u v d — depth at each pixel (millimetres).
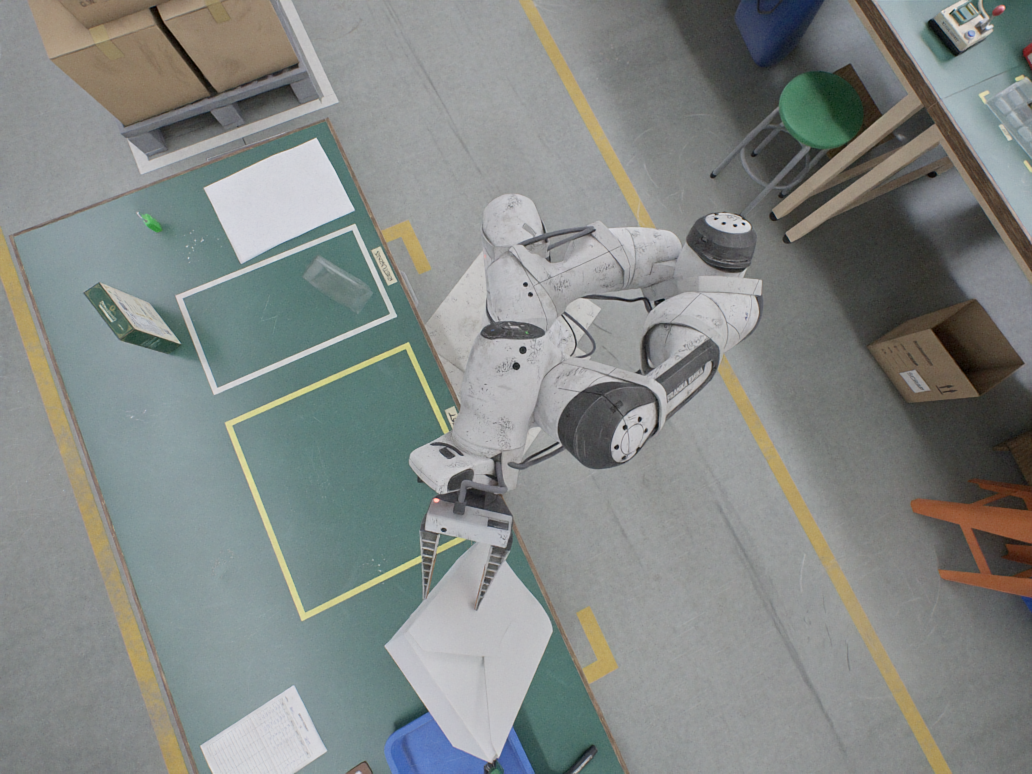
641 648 1636
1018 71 1200
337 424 969
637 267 724
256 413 964
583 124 1951
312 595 914
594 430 423
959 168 1240
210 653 889
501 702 532
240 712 876
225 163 1047
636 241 718
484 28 2000
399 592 923
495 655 562
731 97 2009
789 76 2042
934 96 1177
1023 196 1141
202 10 1463
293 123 1883
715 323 576
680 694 1618
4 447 1631
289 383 977
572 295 720
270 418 964
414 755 877
